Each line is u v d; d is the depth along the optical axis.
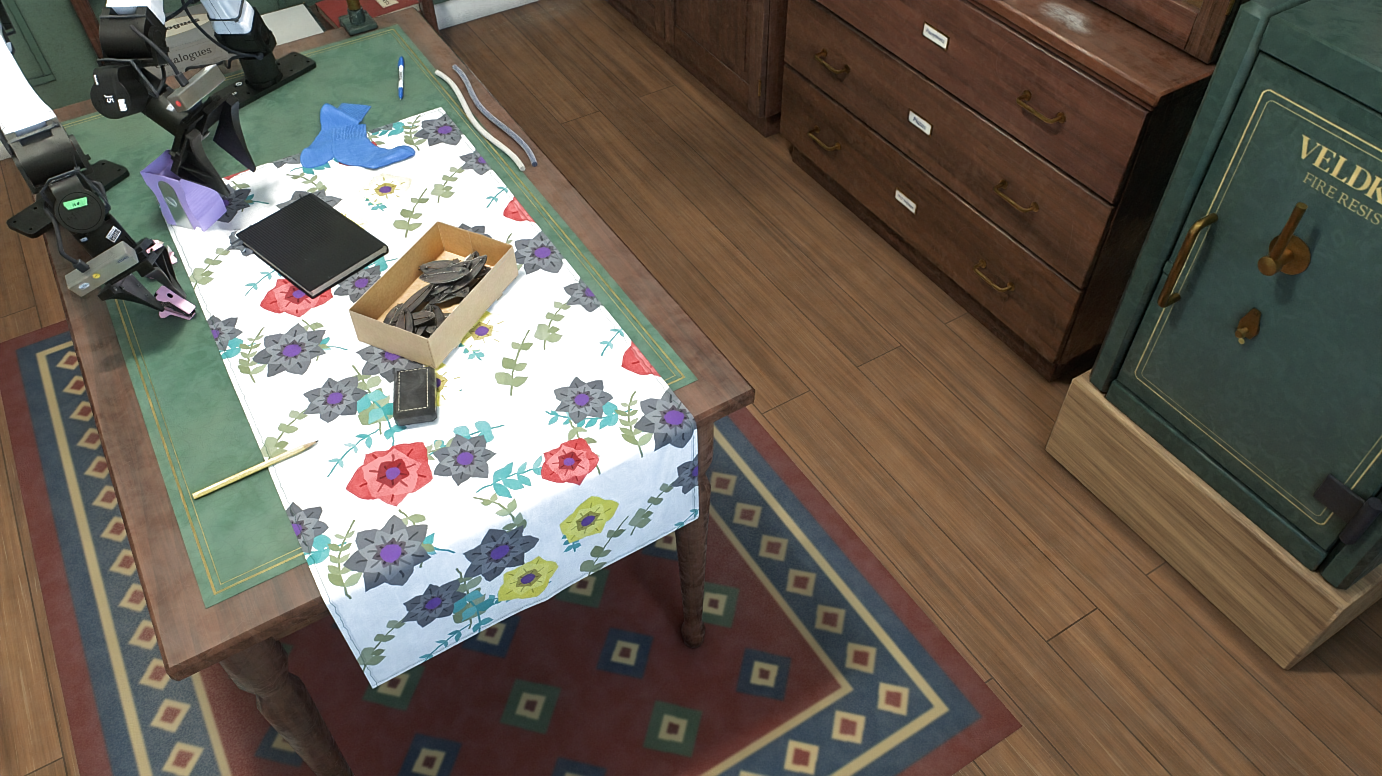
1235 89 1.555
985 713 1.873
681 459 1.405
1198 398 1.864
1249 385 1.753
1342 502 1.675
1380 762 1.804
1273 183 1.562
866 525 2.159
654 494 1.425
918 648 1.961
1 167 3.065
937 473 2.250
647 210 2.887
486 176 1.741
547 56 3.459
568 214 1.671
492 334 1.483
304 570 1.218
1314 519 1.747
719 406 1.389
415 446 1.343
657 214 2.875
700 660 1.949
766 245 2.779
